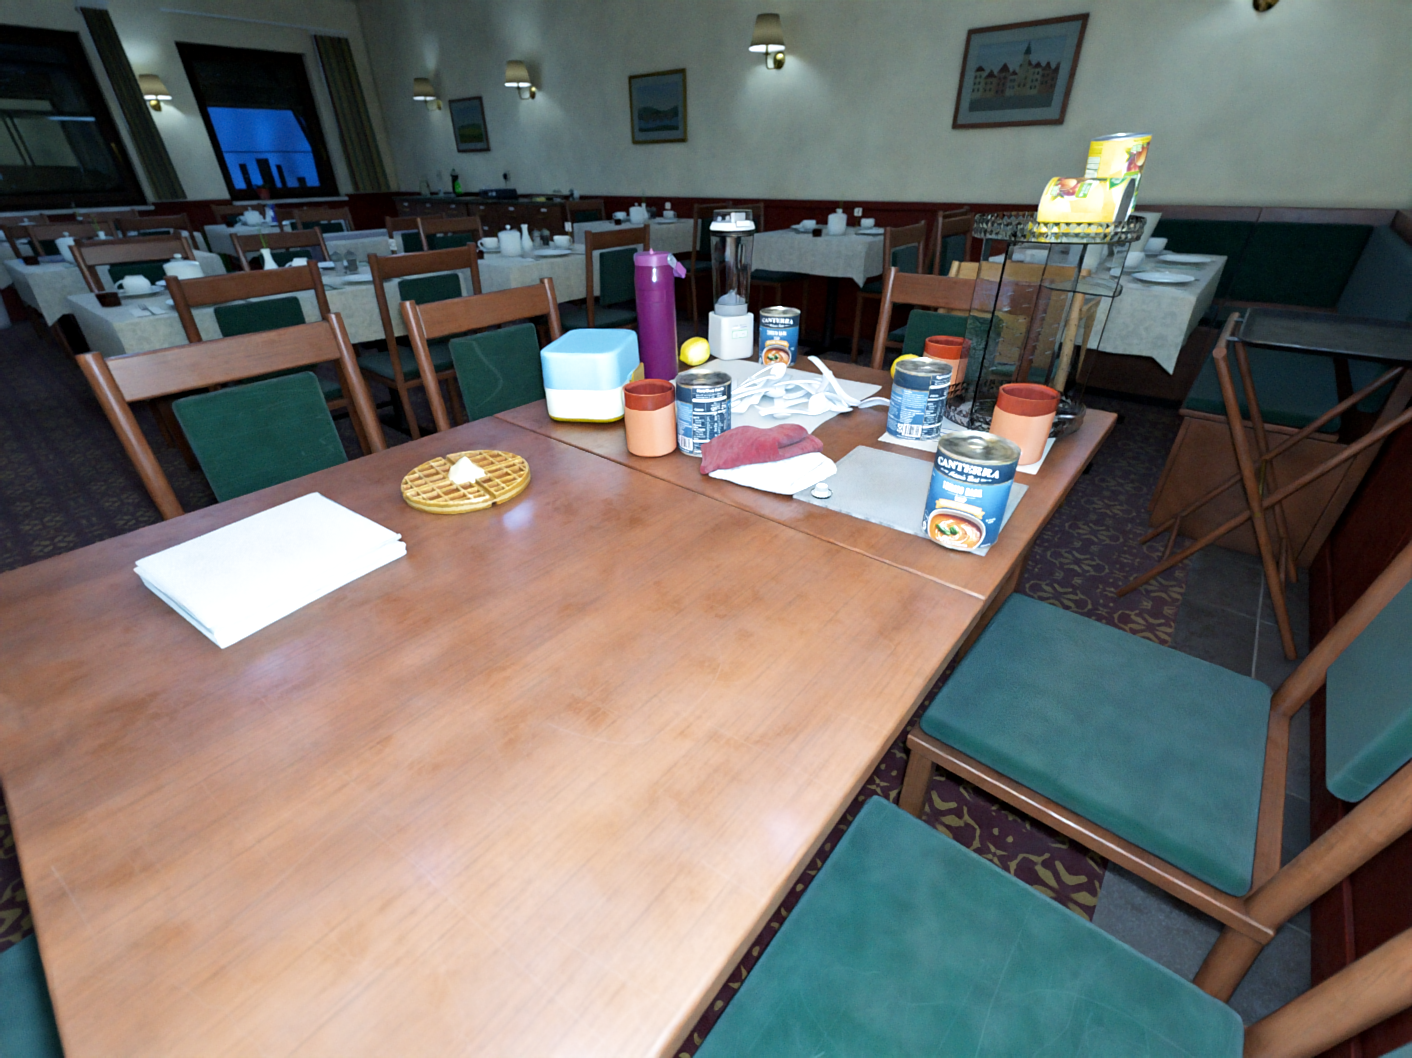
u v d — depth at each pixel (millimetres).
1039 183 3542
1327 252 2864
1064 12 3186
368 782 461
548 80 5555
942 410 983
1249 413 1904
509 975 350
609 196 5619
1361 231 2772
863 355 4209
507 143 6220
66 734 506
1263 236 2977
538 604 646
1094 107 3258
